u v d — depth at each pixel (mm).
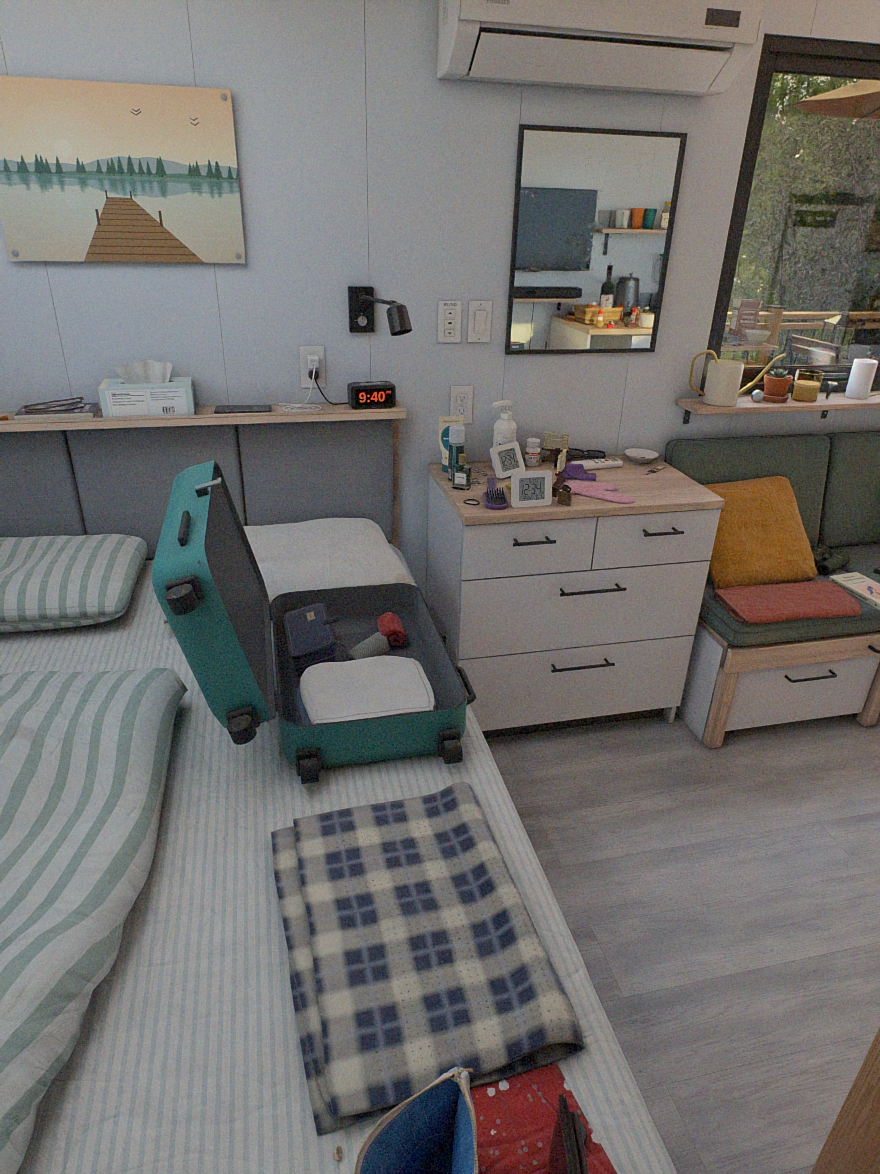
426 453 2304
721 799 2164
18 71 1676
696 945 1732
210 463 1518
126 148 1769
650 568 2151
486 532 1976
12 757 1165
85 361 1972
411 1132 756
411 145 1919
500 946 1031
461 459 2073
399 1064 891
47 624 1740
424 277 2071
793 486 2538
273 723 1497
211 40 1730
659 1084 1454
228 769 1373
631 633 2244
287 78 1795
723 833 2046
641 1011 1585
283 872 1147
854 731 2466
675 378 2382
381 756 1379
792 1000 1616
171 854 1192
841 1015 1589
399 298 2081
